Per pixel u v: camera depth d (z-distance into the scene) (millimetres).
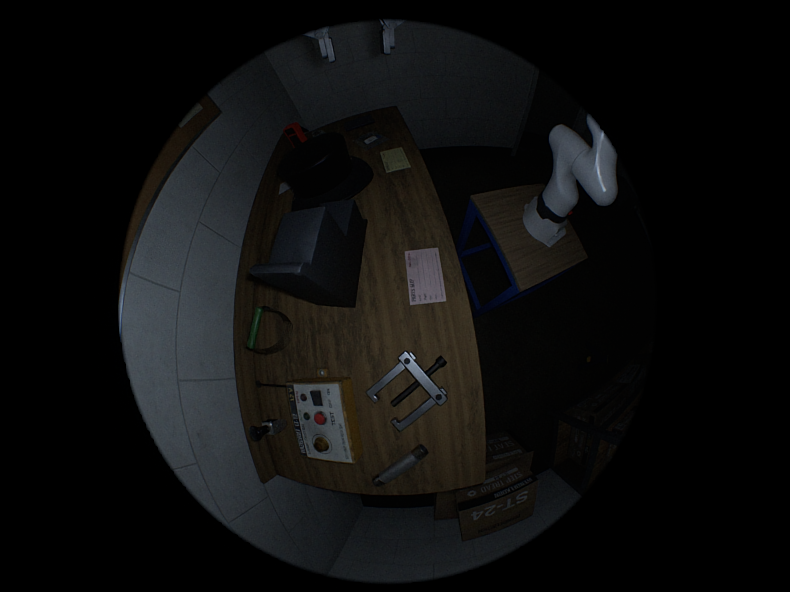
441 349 388
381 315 427
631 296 765
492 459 634
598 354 718
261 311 346
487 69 516
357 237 419
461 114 985
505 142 1189
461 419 346
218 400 314
